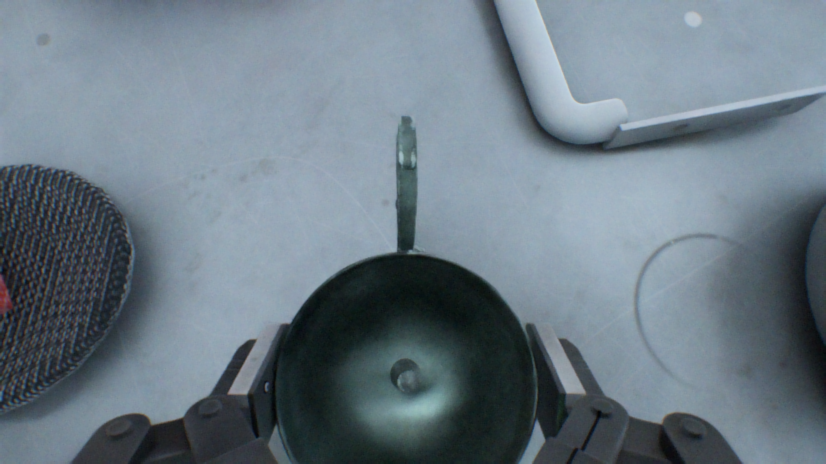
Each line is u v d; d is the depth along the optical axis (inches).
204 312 8.13
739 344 8.31
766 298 8.54
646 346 8.25
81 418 7.64
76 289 7.55
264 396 5.08
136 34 9.43
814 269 7.79
